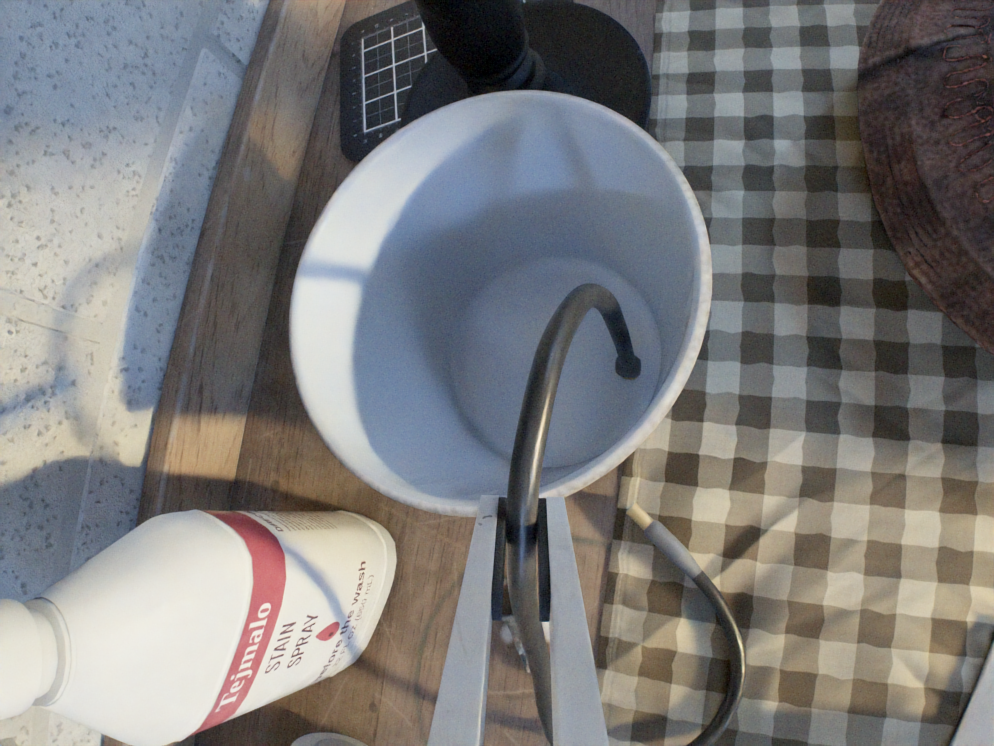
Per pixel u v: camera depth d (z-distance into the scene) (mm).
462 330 329
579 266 313
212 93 355
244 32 372
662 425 292
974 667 222
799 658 249
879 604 242
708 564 271
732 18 325
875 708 233
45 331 269
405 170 242
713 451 281
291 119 396
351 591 280
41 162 258
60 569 284
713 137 314
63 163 269
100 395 304
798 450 268
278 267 401
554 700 89
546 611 109
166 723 190
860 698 236
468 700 85
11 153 243
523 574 132
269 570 223
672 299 231
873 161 236
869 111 236
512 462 126
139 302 322
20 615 150
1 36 229
